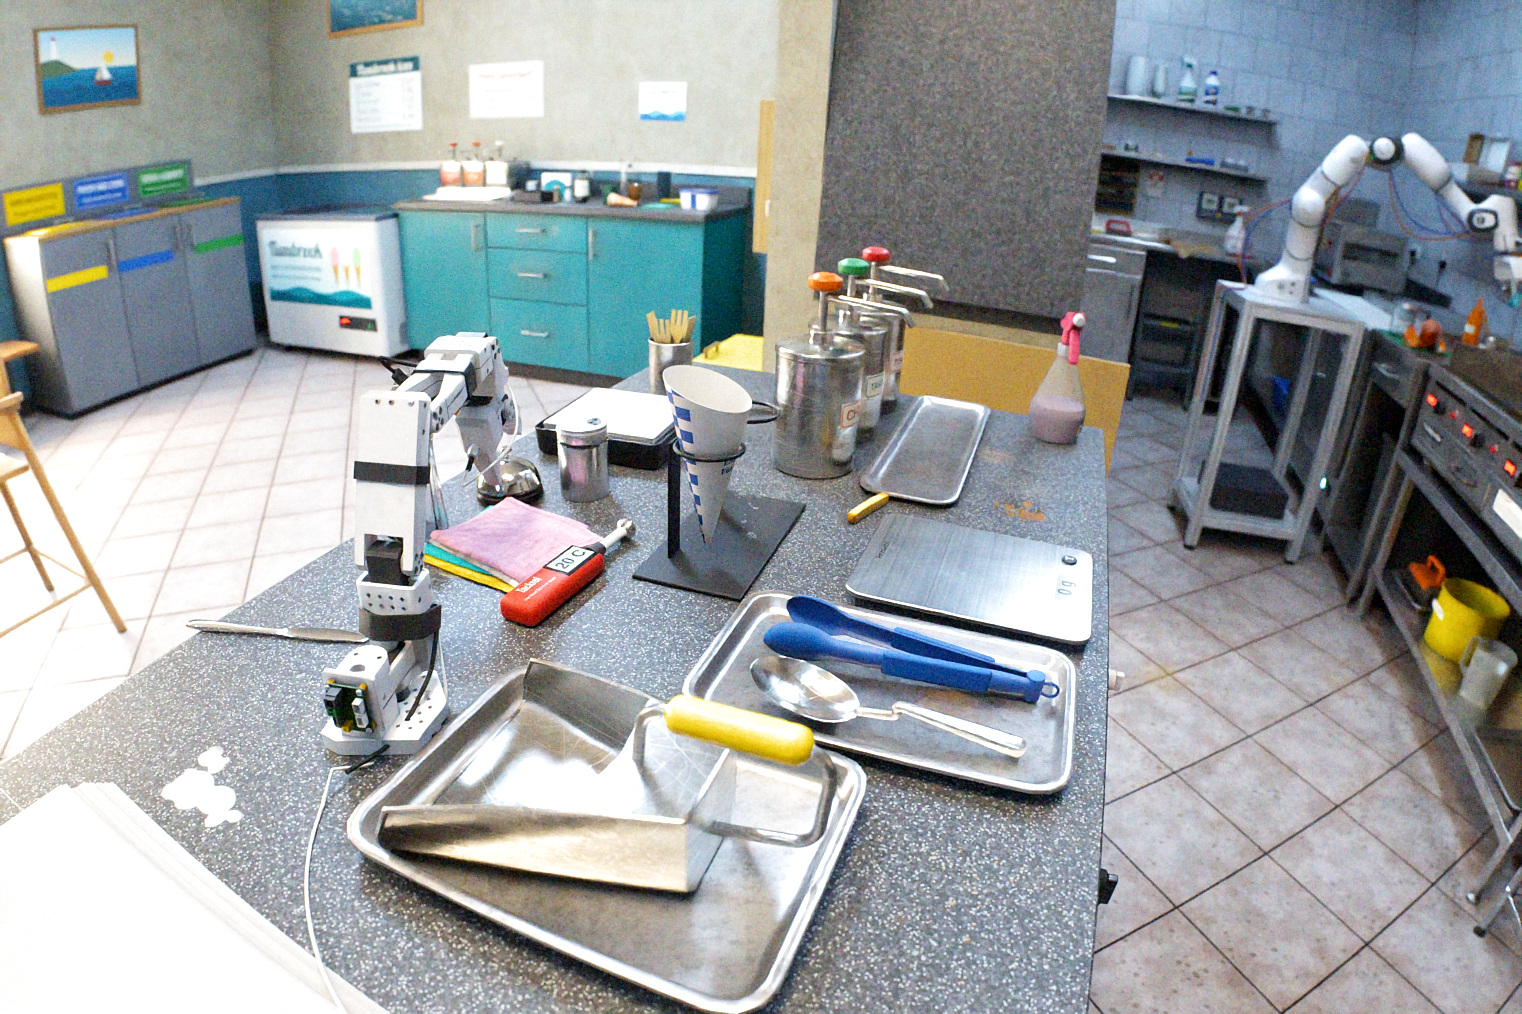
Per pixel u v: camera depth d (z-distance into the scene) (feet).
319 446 11.272
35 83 10.799
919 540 3.088
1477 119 9.215
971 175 6.920
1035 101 6.539
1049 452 4.137
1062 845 1.833
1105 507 3.565
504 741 2.076
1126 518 10.205
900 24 6.728
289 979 1.340
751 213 13.289
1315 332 9.030
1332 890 4.832
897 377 4.484
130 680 2.153
